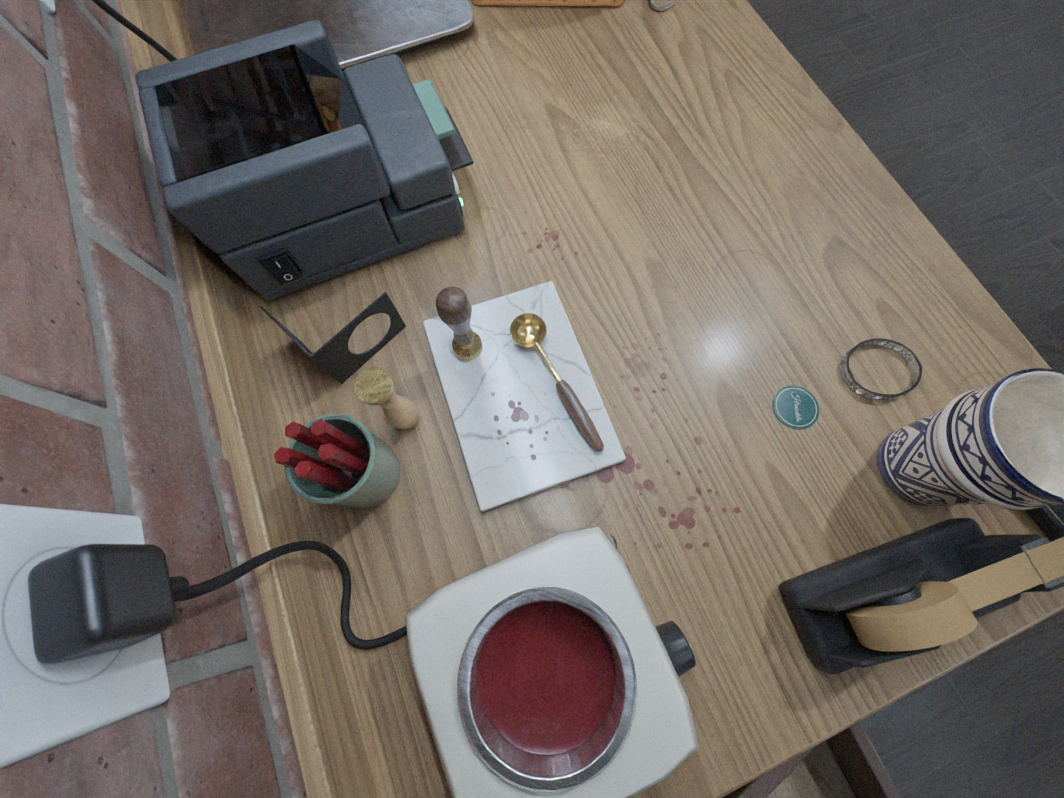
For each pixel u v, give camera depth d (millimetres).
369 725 331
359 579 360
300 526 364
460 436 382
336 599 356
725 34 536
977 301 429
